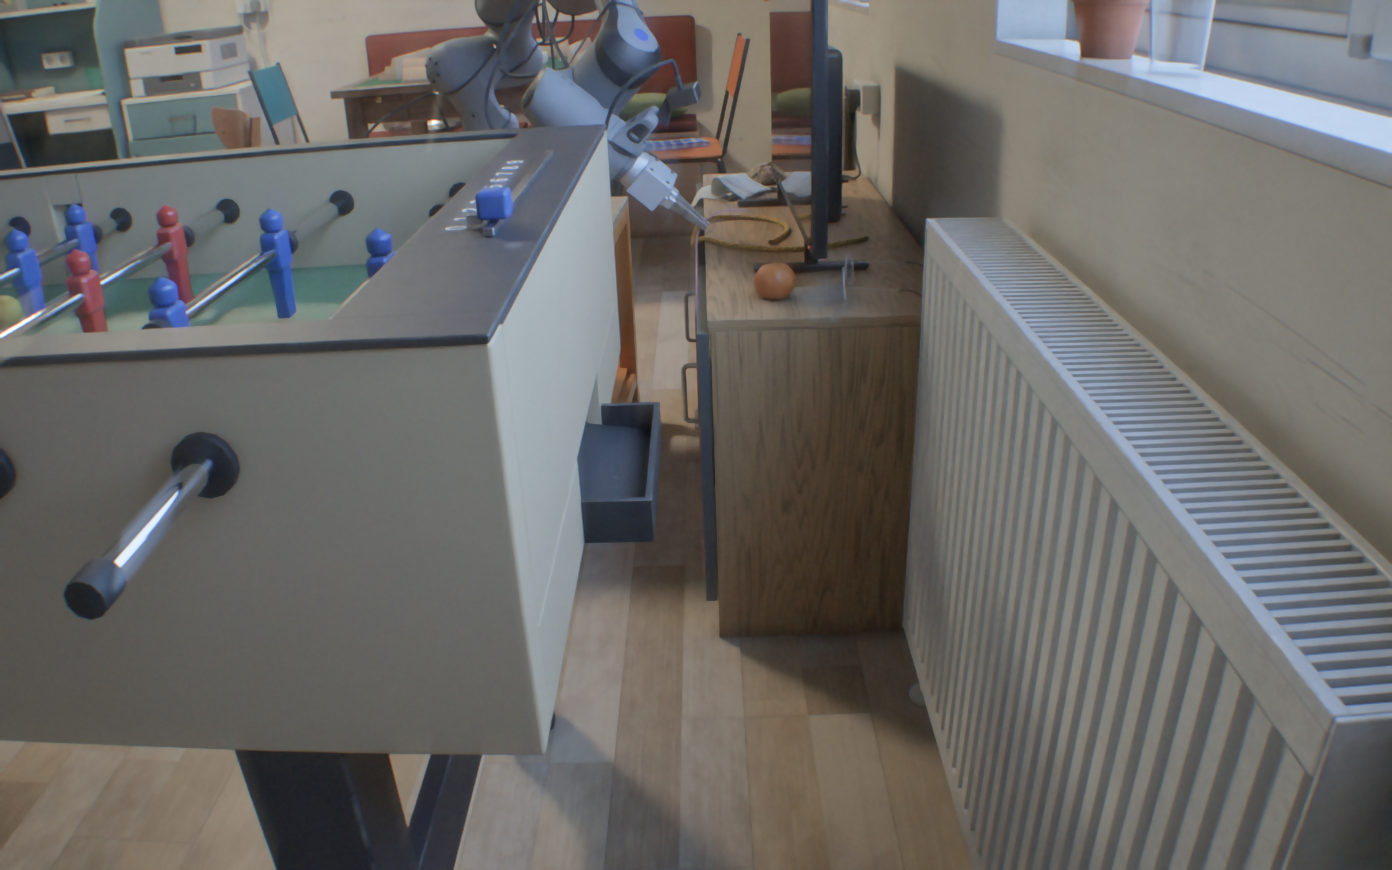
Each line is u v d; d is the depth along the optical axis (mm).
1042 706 834
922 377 1297
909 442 1575
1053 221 1148
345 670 631
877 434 1569
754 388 1540
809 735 1496
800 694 1583
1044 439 817
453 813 1047
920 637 1349
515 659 625
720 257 1803
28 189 1216
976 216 1488
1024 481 875
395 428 561
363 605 610
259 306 1118
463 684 634
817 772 1424
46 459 572
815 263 1696
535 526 658
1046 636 819
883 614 1706
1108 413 709
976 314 1020
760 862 1278
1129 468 640
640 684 1621
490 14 1859
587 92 1484
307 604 611
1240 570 529
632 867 1278
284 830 700
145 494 581
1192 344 813
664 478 2263
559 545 757
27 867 1265
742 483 1606
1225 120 733
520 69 1996
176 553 598
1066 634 769
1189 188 803
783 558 1662
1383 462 562
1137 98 893
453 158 1204
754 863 1277
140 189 1218
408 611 612
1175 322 844
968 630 1085
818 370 1527
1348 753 414
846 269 1594
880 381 1533
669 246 4050
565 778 1432
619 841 1320
